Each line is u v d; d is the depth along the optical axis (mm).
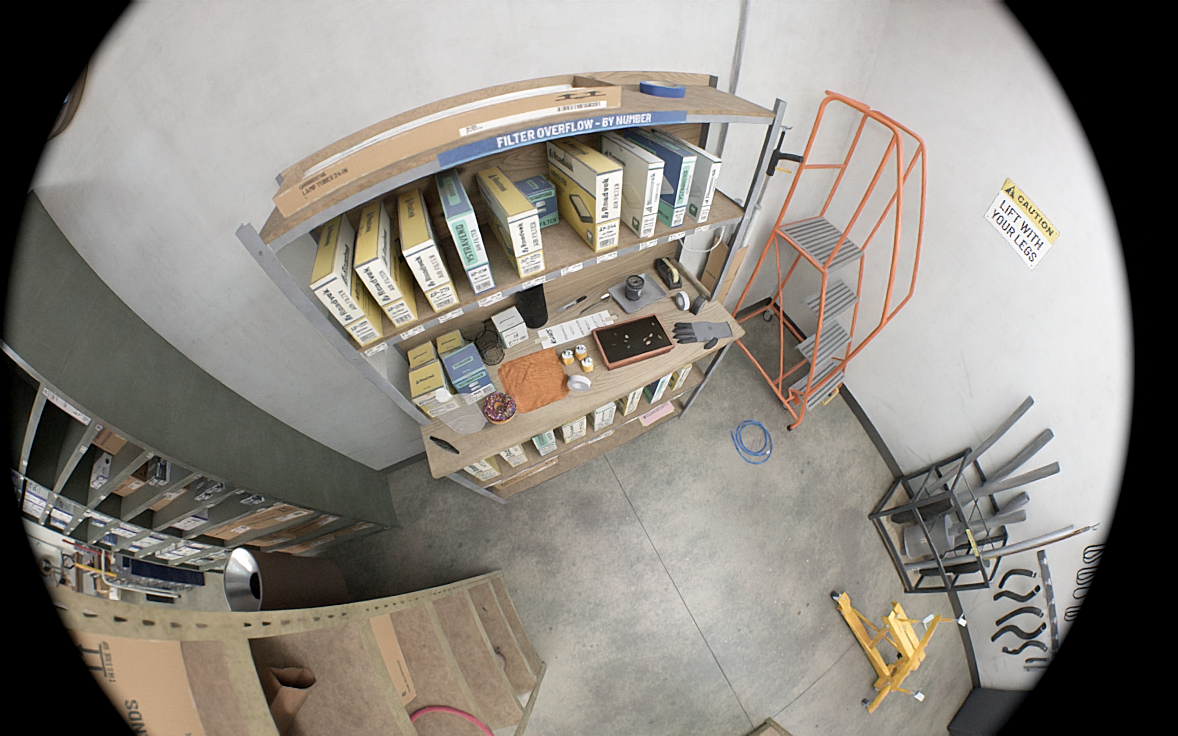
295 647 344
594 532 1559
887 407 1452
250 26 167
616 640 1235
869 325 1453
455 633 840
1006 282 503
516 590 1405
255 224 484
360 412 1211
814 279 1766
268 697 204
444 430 965
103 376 216
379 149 365
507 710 677
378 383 722
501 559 1498
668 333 1062
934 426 1098
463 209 508
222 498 628
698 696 999
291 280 413
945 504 829
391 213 673
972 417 822
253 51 212
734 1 447
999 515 521
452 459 913
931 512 914
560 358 1085
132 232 239
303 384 931
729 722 868
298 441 1055
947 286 855
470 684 731
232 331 622
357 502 1310
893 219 1038
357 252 500
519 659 997
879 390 1494
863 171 1077
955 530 755
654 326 1090
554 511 1632
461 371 903
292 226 354
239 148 340
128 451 320
